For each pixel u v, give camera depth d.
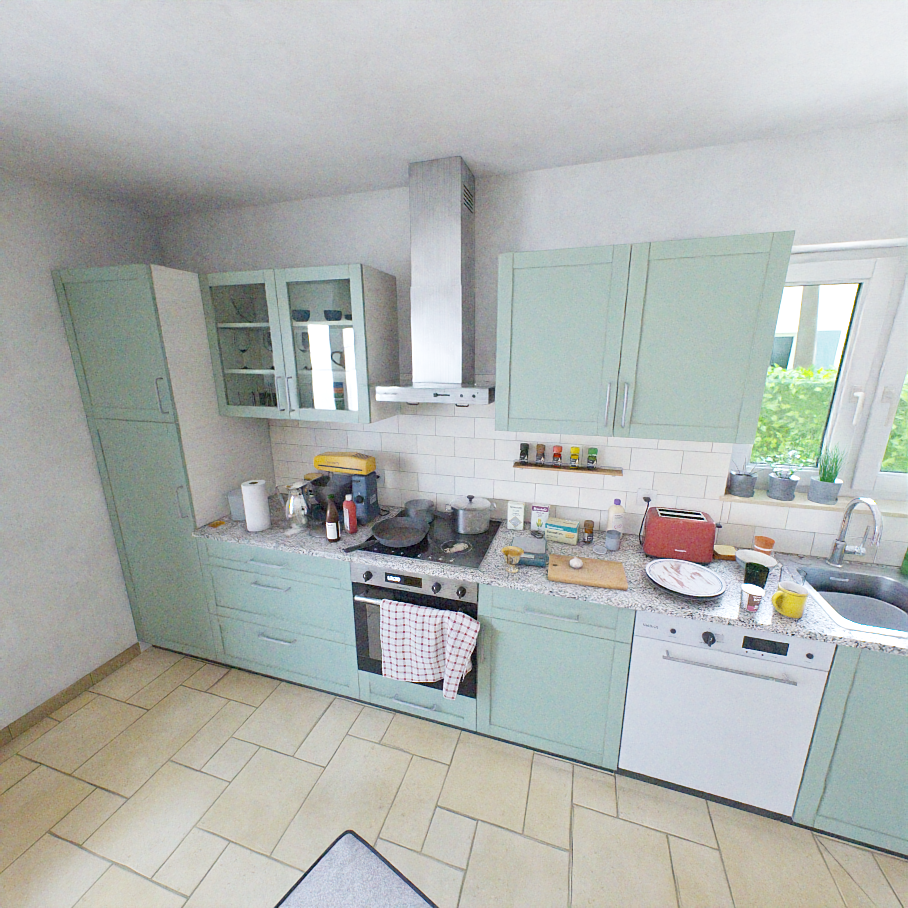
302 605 2.028
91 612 2.260
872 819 1.459
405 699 1.976
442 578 1.734
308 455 2.515
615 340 1.547
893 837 1.447
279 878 1.456
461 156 1.668
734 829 1.603
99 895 1.422
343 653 2.015
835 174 1.521
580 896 1.407
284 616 2.084
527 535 2.035
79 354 2.051
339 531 1.973
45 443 2.014
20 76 1.214
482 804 1.683
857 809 1.466
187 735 1.991
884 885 1.450
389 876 1.059
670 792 1.731
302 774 1.804
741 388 1.472
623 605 1.510
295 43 1.068
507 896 1.406
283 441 2.545
